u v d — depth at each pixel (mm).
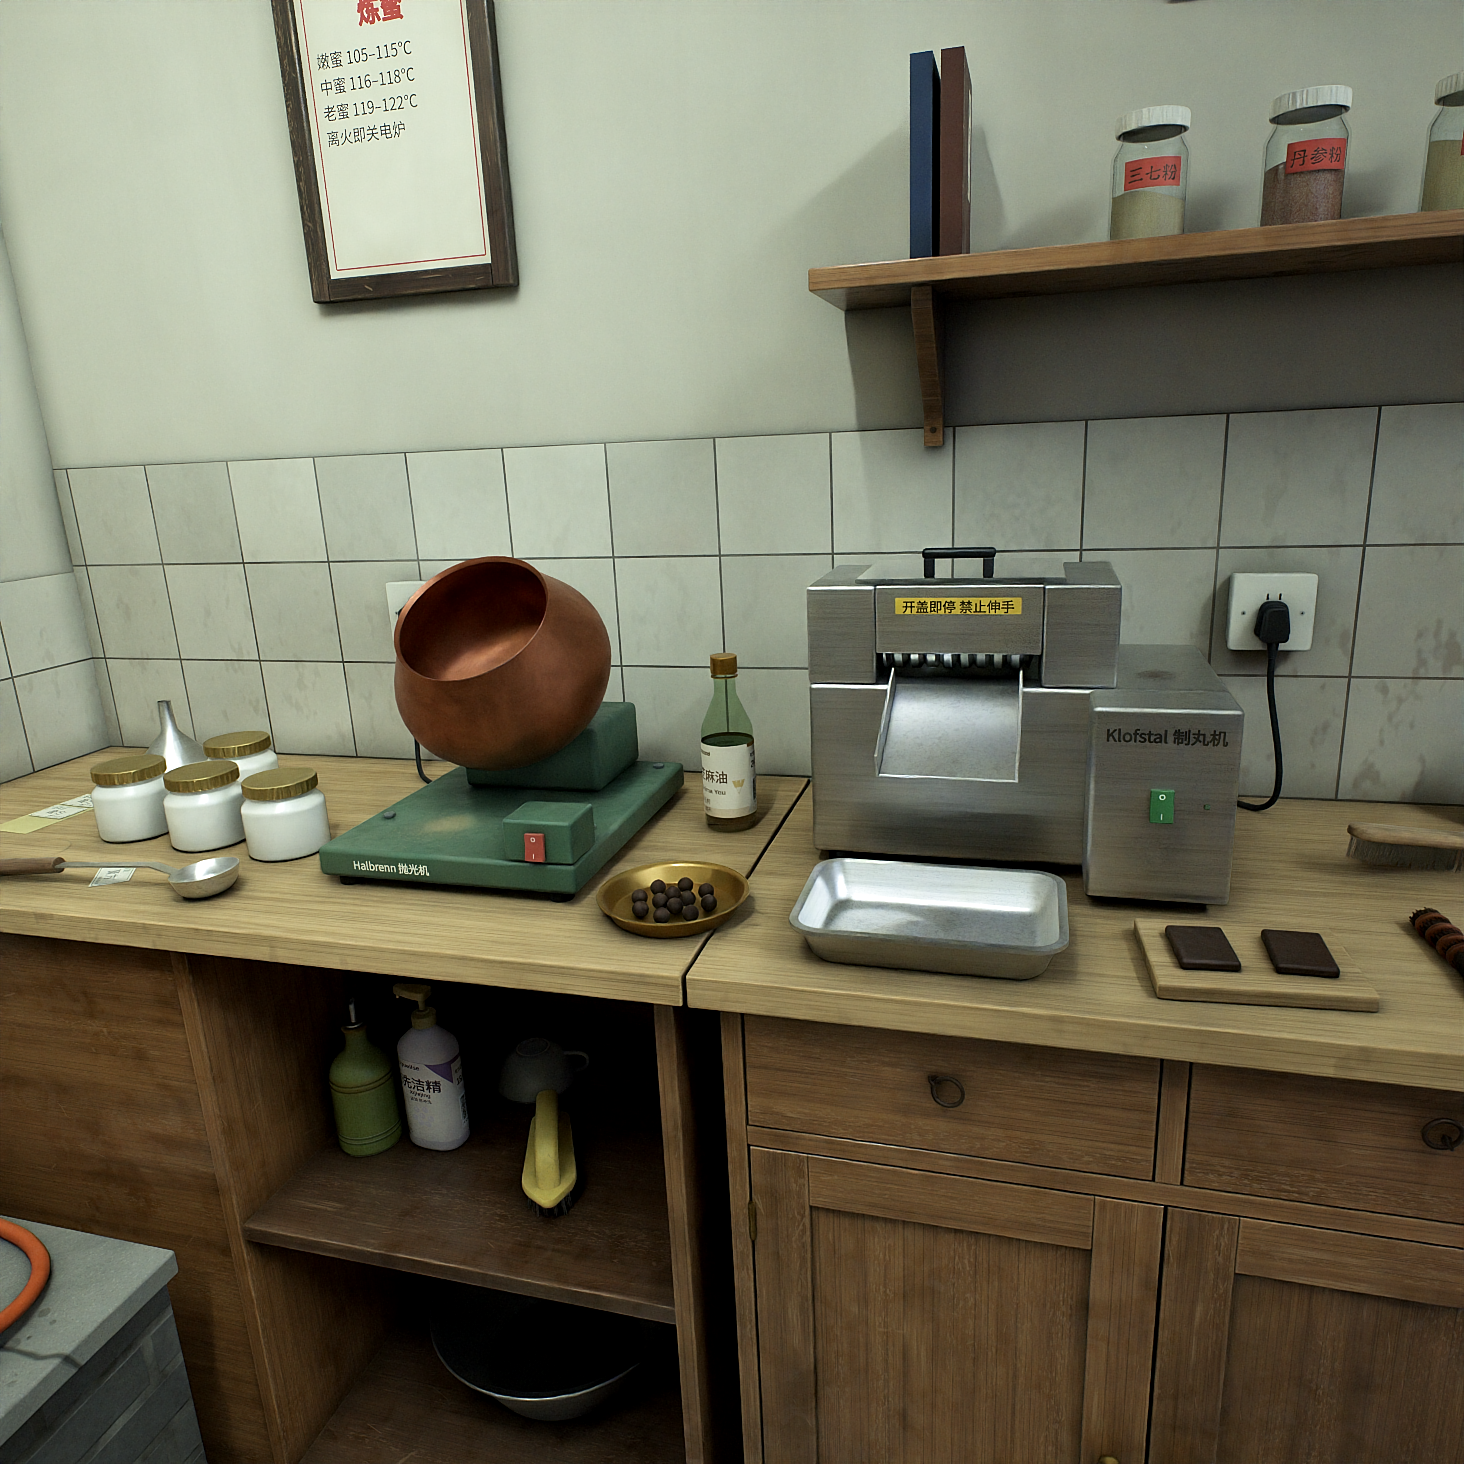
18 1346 1034
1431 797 1211
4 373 1550
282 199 1409
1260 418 1156
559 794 1250
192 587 1610
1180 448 1186
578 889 1048
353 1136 1291
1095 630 983
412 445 1453
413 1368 1427
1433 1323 842
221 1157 1166
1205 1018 801
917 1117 912
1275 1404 900
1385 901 978
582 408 1372
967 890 994
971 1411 989
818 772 1097
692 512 1362
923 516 1283
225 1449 1313
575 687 1118
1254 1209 849
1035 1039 829
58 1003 1178
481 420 1415
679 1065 973
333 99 1339
